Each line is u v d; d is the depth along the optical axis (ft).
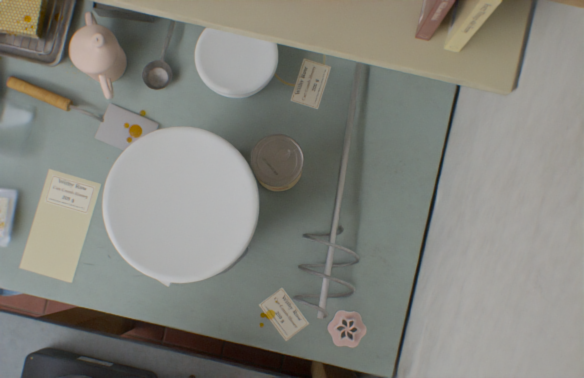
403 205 4.338
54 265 4.318
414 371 3.830
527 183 2.623
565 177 2.246
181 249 3.696
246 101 4.366
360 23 3.058
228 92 4.076
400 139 4.355
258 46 4.091
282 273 4.320
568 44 2.517
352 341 4.268
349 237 4.329
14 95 4.368
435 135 4.356
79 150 4.353
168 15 3.081
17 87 4.307
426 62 3.050
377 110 4.363
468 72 3.048
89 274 4.320
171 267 3.692
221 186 3.710
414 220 4.334
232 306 4.311
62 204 4.331
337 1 3.062
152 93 4.369
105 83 4.132
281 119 4.361
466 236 3.369
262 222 4.333
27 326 4.306
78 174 4.347
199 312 4.309
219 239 3.698
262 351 7.231
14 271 4.321
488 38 3.055
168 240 3.698
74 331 4.305
